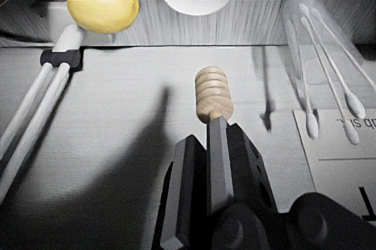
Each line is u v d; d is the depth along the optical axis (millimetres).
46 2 261
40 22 270
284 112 272
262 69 314
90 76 301
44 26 275
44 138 246
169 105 275
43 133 249
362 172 227
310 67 318
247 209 53
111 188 216
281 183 221
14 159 178
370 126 259
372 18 299
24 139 189
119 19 208
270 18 293
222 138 81
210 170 71
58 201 208
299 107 276
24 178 220
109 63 316
